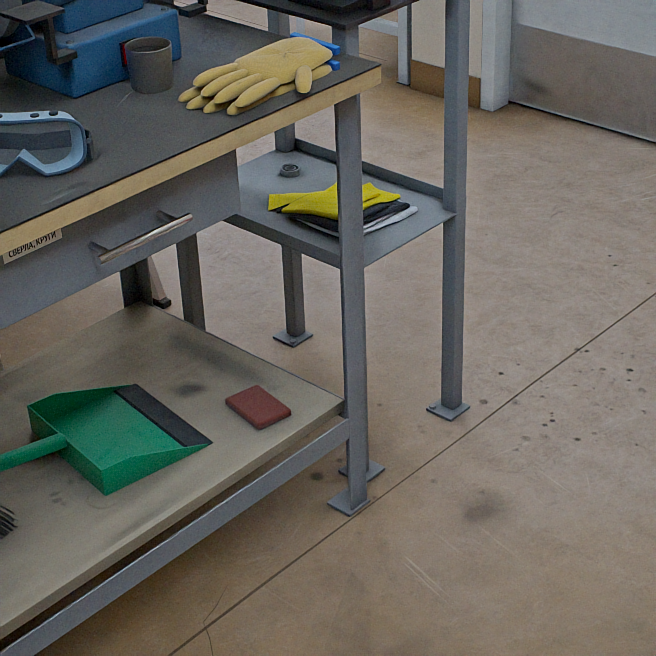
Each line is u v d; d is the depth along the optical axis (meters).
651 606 2.095
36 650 1.830
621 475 2.375
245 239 3.186
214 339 2.427
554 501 2.320
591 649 2.021
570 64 3.637
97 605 1.893
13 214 1.540
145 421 2.209
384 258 3.083
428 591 2.141
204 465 2.109
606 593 2.123
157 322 2.484
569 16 3.576
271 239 2.273
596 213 3.237
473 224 3.211
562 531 2.253
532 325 2.813
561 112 3.723
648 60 3.466
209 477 2.083
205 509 2.335
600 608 2.095
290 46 1.885
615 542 2.225
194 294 2.513
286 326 2.798
